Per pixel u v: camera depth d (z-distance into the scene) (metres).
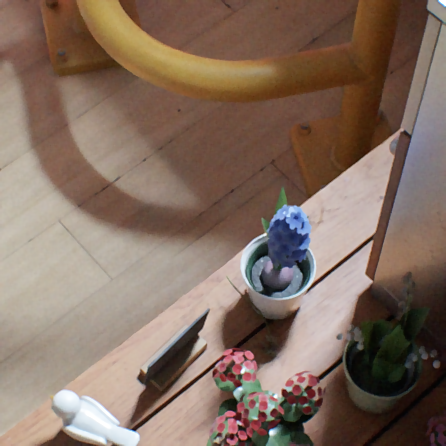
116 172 2.446
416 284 1.490
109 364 1.571
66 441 1.514
